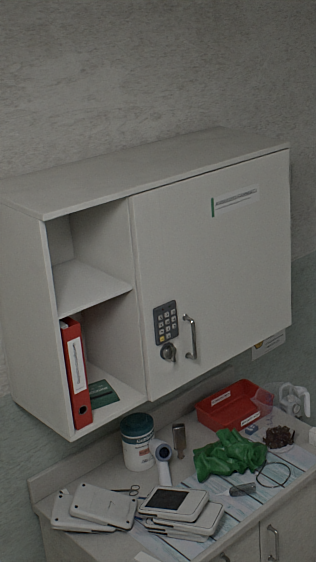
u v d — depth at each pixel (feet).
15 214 6.079
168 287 6.981
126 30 7.234
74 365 6.494
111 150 7.434
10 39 6.375
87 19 6.886
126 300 6.925
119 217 6.606
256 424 8.915
